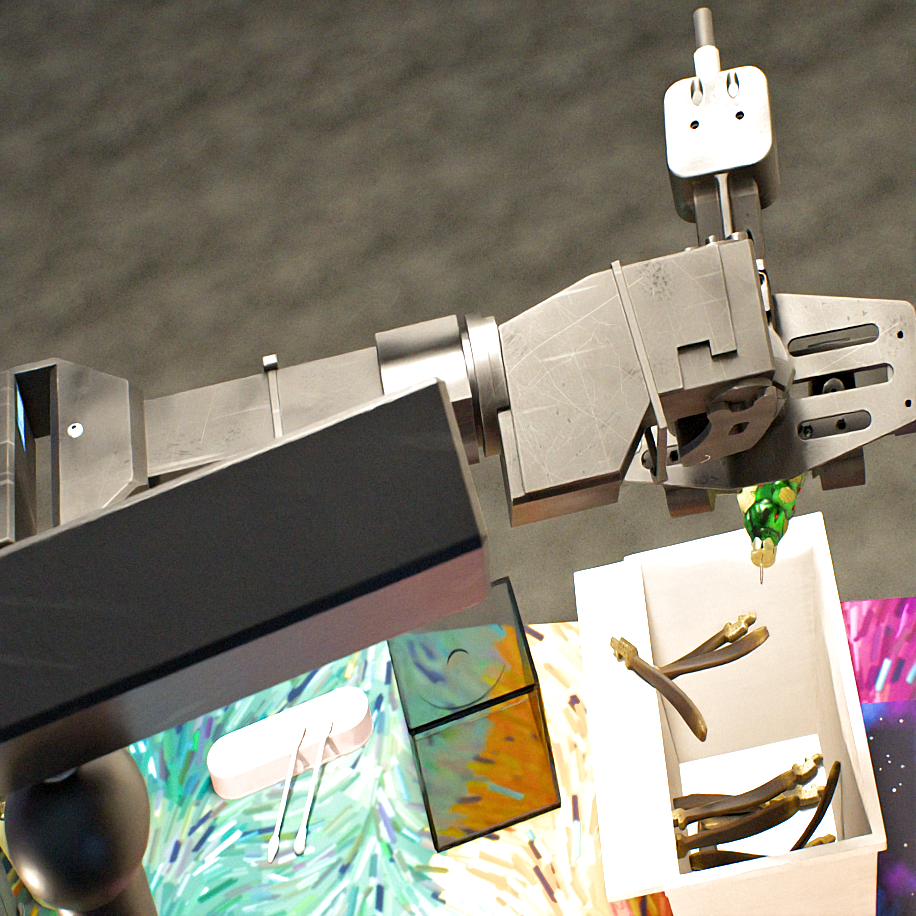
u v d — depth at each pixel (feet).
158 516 1.506
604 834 4.169
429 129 11.692
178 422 3.327
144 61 12.578
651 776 4.228
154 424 3.331
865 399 3.646
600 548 9.656
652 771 4.234
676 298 3.301
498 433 3.297
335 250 11.235
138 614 1.489
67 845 1.547
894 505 9.481
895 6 11.566
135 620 1.488
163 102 12.301
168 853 4.902
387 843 4.803
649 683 4.365
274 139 11.899
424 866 4.747
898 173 10.769
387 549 1.495
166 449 3.294
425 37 12.199
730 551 4.564
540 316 3.299
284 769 4.953
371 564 1.492
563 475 3.257
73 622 1.489
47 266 11.608
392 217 11.307
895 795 4.613
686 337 3.291
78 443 3.294
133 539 1.502
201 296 11.217
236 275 11.265
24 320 11.373
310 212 11.460
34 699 1.476
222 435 3.297
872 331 10.145
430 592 1.525
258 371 10.788
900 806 4.594
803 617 4.627
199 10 12.784
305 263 11.218
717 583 4.592
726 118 3.655
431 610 1.550
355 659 5.142
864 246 10.501
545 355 3.288
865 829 4.145
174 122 12.167
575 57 11.828
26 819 1.554
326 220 11.395
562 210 11.084
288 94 12.122
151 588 1.493
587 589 4.550
